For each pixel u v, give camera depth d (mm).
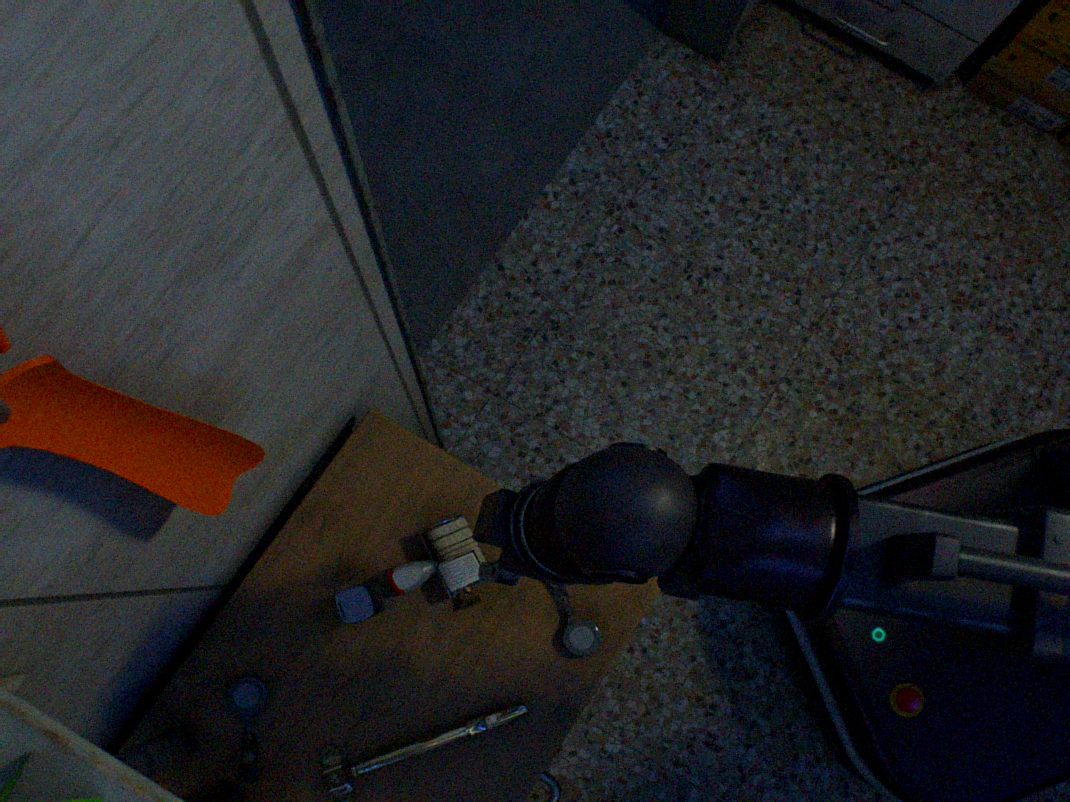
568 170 1673
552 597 781
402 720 755
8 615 428
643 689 1506
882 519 457
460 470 797
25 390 279
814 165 1703
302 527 780
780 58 1742
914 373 1637
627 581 479
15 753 365
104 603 538
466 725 750
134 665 678
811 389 1620
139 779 374
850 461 1600
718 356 1622
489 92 1693
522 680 767
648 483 450
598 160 1680
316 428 733
